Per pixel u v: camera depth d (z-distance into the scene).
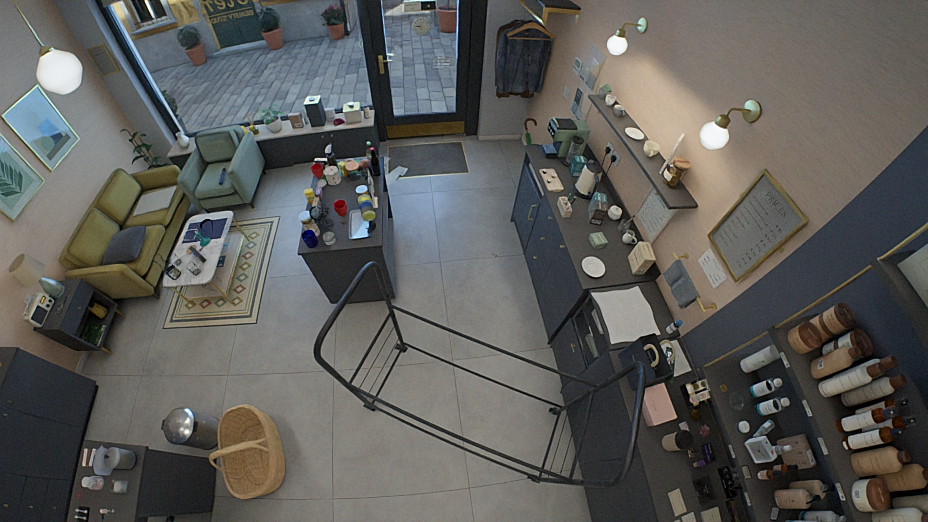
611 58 1.906
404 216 3.228
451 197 3.386
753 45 0.939
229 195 3.020
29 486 1.265
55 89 1.119
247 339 2.459
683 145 1.445
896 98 0.515
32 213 1.801
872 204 0.628
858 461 0.537
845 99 0.662
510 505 1.848
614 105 1.903
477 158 3.763
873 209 0.627
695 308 1.478
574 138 2.183
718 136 1.073
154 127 3.040
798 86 0.809
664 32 1.394
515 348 2.474
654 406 1.314
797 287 0.909
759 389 0.985
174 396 2.144
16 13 1.402
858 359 0.642
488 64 3.158
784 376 0.956
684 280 1.444
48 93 1.855
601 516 1.585
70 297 1.924
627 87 1.808
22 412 1.369
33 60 1.654
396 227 3.147
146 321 2.496
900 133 0.526
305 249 1.997
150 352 2.333
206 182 2.924
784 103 0.878
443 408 2.214
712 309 1.358
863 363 0.613
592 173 1.993
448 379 2.335
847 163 0.698
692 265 1.485
